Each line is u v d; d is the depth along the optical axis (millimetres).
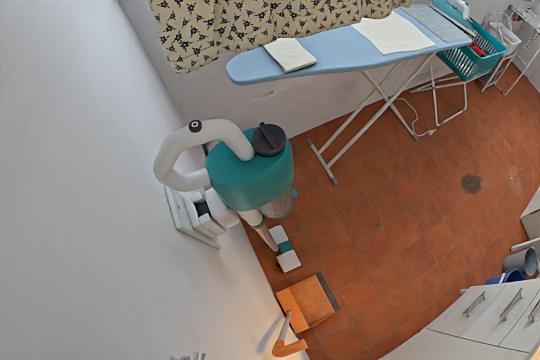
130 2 490
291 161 392
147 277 224
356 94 1478
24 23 101
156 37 650
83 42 234
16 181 91
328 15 316
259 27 300
